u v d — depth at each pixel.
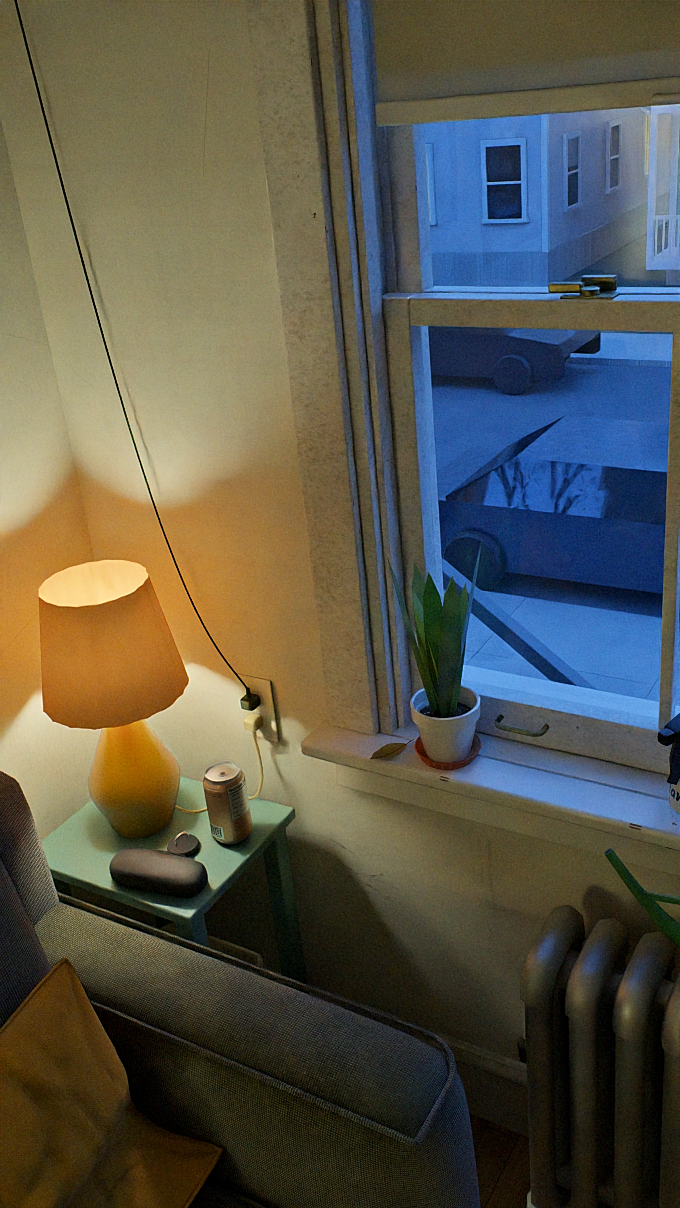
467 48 1.225
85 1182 1.265
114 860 1.665
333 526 1.535
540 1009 1.448
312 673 1.699
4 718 1.720
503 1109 1.879
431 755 1.576
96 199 1.527
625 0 1.128
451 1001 1.854
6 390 1.629
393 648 1.620
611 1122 1.635
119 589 1.732
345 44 1.277
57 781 1.844
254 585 1.682
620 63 1.154
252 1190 1.415
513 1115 1.873
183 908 1.607
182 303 1.527
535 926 1.685
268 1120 1.334
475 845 1.677
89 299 1.609
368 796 1.750
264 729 1.798
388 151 1.385
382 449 1.485
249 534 1.644
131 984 1.457
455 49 1.232
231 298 1.483
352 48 1.281
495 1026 1.825
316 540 1.560
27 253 1.627
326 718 1.724
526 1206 1.767
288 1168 1.352
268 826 1.763
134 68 1.410
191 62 1.366
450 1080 1.294
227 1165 1.421
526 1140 1.872
